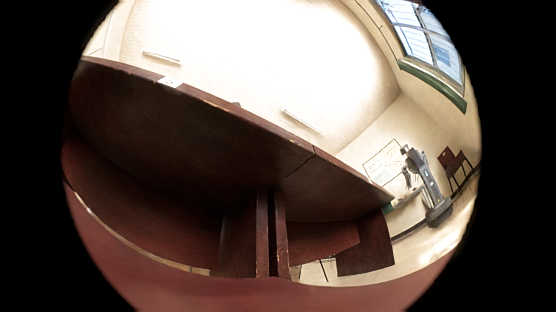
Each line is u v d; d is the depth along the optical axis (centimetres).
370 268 61.4
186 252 32.9
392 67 157.9
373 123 279.2
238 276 23.0
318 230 78.2
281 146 24.6
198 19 115.6
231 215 46.8
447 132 69.5
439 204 41.8
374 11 60.8
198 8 98.1
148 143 22.3
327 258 236.3
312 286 7.4
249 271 20.6
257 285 9.2
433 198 54.6
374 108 251.7
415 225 97.9
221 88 222.9
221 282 8.6
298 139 26.0
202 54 168.1
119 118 15.5
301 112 269.8
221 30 141.5
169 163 27.9
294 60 189.8
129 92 12.4
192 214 45.9
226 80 212.1
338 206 58.5
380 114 261.6
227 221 49.0
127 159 26.8
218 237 45.7
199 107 17.7
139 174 33.8
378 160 239.4
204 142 23.1
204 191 39.2
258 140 23.3
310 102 251.9
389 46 101.5
